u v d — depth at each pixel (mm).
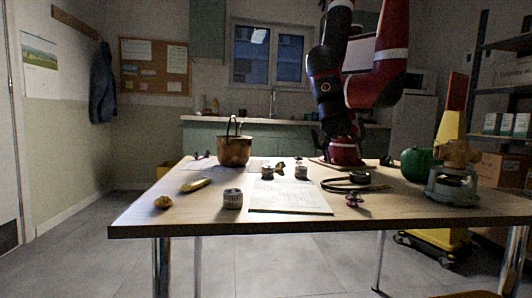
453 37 2478
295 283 1293
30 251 1458
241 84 2776
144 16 2450
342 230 484
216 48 2299
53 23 1710
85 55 2086
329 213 507
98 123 2319
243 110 2373
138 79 2513
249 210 507
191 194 588
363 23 2491
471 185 617
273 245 1659
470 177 624
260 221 458
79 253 1462
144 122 2587
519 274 646
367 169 988
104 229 1765
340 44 777
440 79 2619
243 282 1281
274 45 2754
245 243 1668
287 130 2252
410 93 2420
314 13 2714
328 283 1305
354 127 1001
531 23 1827
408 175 816
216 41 2290
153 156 2650
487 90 1716
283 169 886
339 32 778
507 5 1993
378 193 671
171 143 2661
